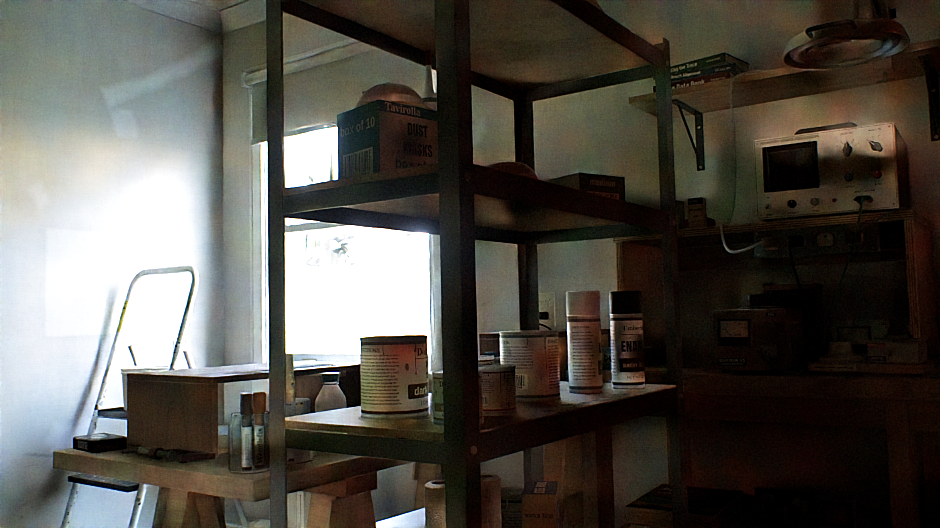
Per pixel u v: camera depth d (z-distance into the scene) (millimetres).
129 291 3218
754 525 1794
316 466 1392
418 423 1159
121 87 3297
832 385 1547
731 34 2359
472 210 1079
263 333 3470
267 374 1620
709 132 2386
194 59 3595
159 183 3416
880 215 1766
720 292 2349
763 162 1905
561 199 1290
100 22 3237
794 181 1877
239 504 3135
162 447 1609
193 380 1553
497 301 2796
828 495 2161
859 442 2122
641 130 2511
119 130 3279
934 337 1954
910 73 2038
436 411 1142
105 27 3254
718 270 2355
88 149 3166
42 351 2977
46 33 3055
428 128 1300
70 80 3122
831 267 2178
